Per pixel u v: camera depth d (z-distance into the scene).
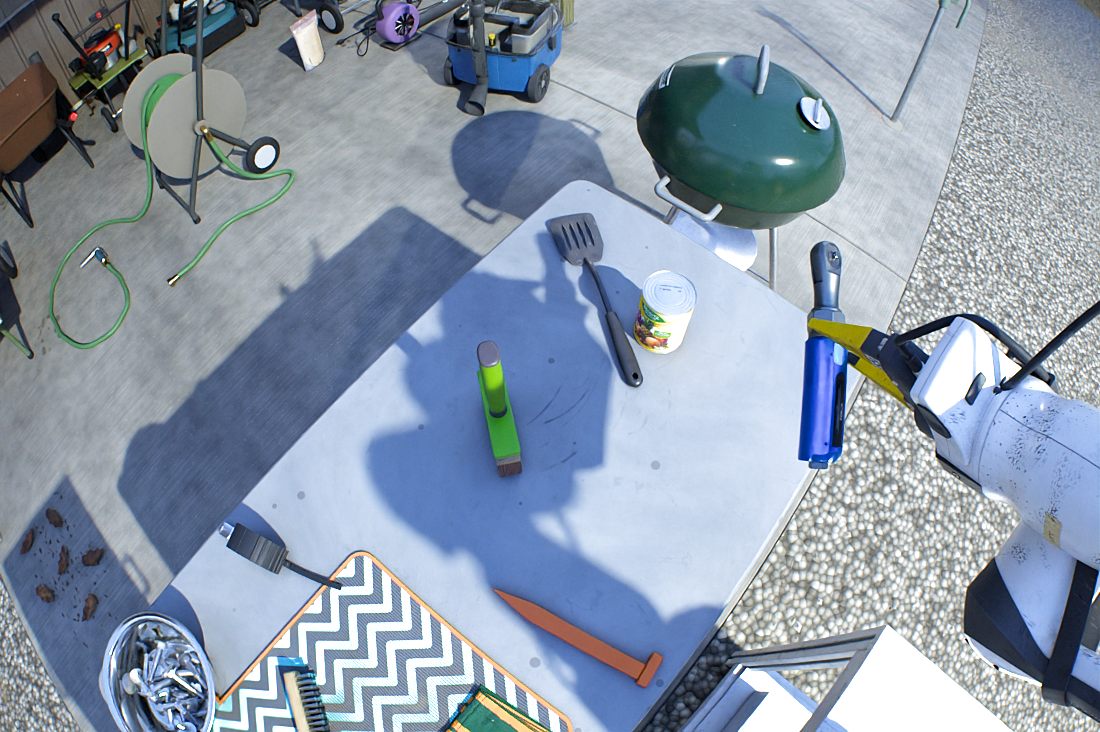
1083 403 0.245
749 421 0.826
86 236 2.008
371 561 0.730
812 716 0.651
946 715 0.589
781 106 1.014
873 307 1.817
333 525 0.755
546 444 0.812
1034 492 0.251
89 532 1.434
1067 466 0.229
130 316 1.813
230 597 0.701
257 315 1.801
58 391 1.667
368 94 2.344
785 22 2.743
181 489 1.519
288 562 0.723
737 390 0.849
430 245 1.920
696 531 0.754
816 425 0.507
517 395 0.846
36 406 1.636
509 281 0.938
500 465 0.745
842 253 1.924
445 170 2.089
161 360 1.725
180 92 1.620
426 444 0.812
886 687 0.621
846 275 1.878
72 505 1.471
